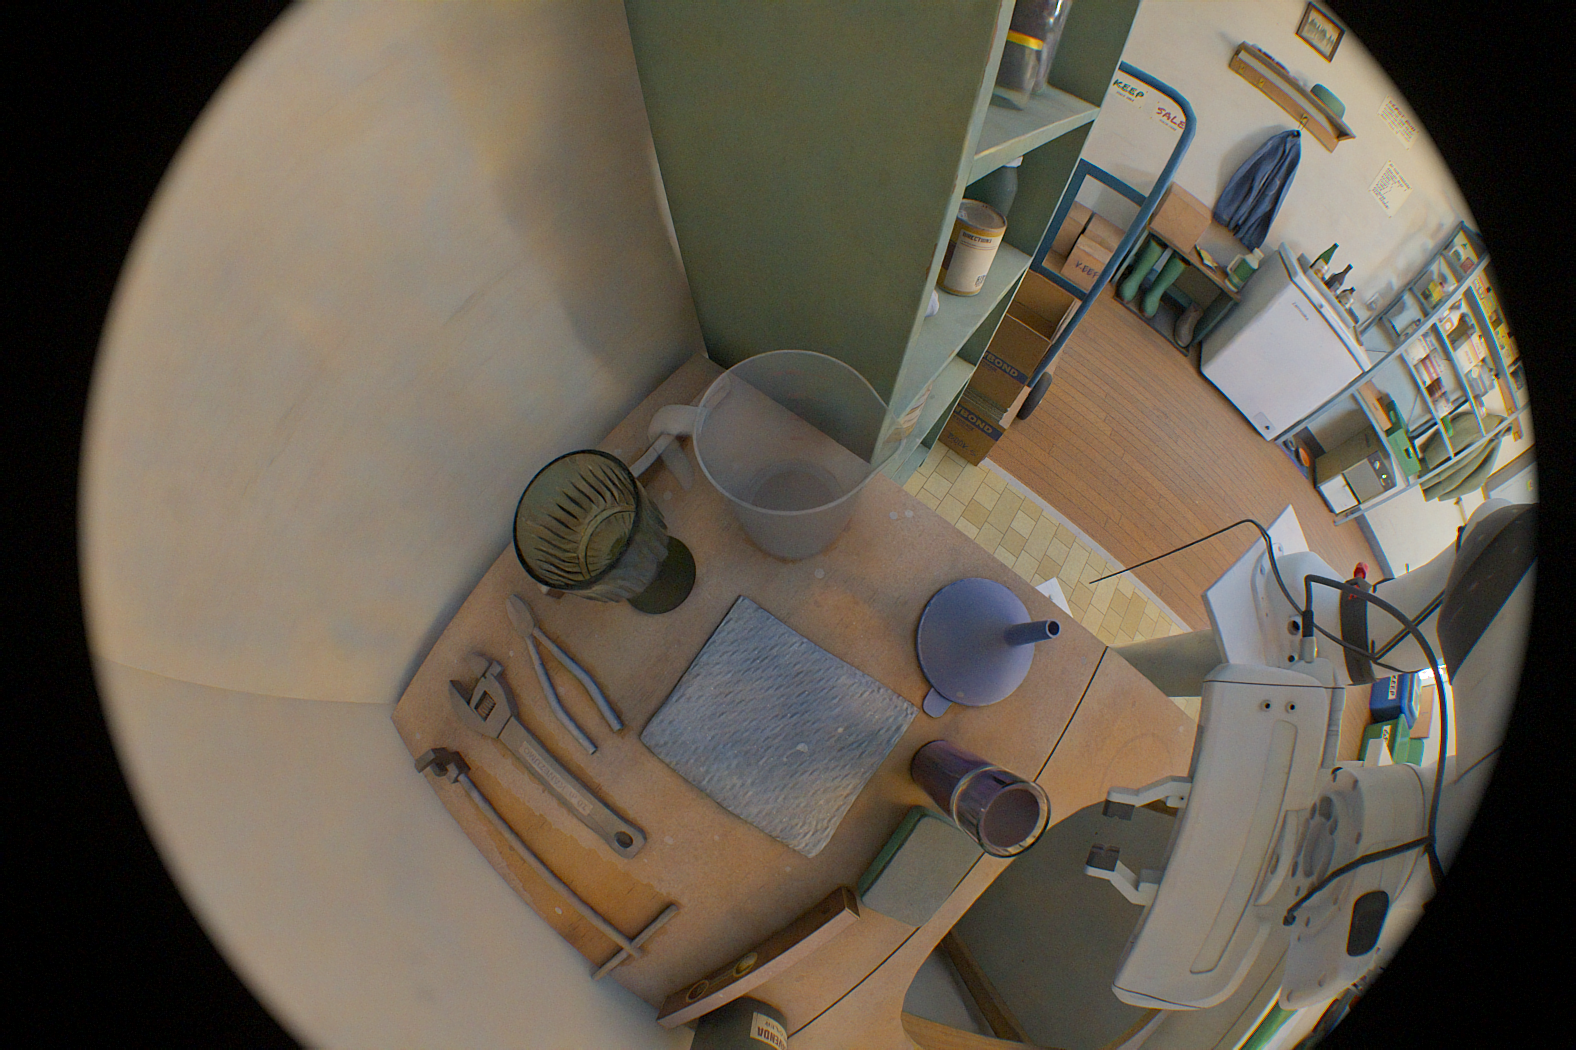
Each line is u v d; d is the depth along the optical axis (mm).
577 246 268
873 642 342
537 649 331
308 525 172
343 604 227
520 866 254
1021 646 274
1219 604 320
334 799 155
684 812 289
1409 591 112
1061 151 364
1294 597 268
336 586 214
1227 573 332
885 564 365
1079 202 1678
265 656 145
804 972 233
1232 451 1379
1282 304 896
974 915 727
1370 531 1168
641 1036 168
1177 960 73
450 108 108
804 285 283
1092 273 1580
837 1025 205
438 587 337
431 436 254
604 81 171
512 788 283
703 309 402
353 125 63
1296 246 834
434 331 208
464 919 174
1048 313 878
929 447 1173
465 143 135
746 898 262
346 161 76
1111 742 304
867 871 268
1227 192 960
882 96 130
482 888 224
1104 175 528
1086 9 163
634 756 304
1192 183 1094
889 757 309
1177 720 306
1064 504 1258
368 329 159
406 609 305
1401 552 919
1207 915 78
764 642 336
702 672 323
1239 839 89
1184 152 370
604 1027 157
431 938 129
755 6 105
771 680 325
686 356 487
